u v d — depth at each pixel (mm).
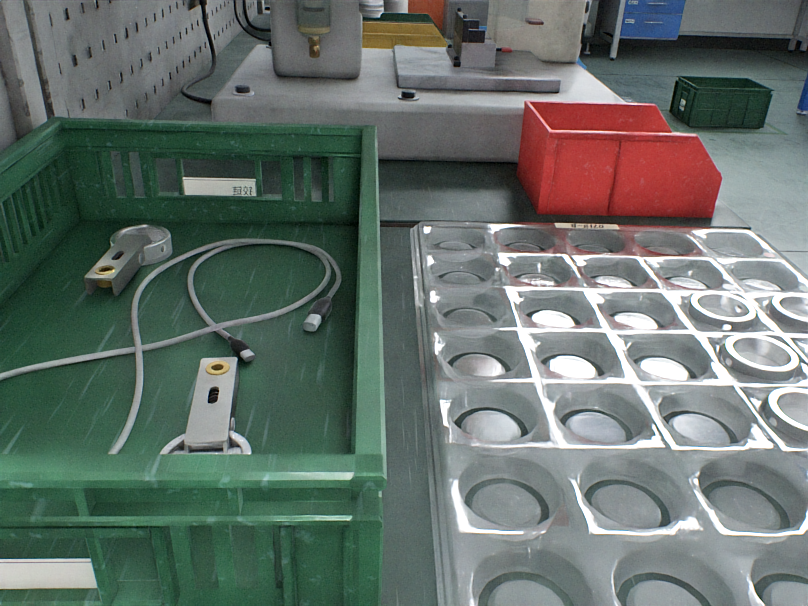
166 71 913
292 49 794
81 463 211
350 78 821
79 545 282
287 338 420
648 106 700
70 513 218
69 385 372
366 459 218
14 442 332
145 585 242
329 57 800
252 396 370
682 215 647
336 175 549
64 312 435
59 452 327
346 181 552
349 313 448
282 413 358
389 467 346
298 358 402
